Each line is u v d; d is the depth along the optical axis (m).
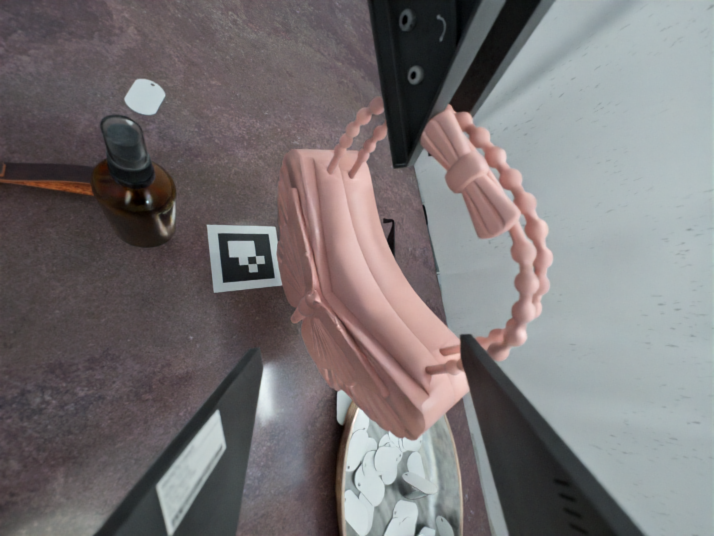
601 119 0.332
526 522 0.066
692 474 0.278
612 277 0.322
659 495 0.298
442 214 0.528
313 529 0.296
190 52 0.346
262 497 0.275
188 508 0.064
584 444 0.351
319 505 0.305
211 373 0.276
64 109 0.258
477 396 0.092
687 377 0.279
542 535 0.060
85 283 0.237
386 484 0.356
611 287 0.323
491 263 0.452
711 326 0.267
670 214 0.288
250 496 0.270
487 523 0.451
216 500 0.074
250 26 0.412
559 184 0.368
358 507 0.319
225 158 0.339
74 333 0.226
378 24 0.107
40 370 0.211
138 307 0.254
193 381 0.265
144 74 0.307
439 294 0.523
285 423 0.305
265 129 0.383
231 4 0.401
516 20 0.100
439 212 0.536
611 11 0.324
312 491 0.304
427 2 0.092
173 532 0.059
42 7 0.267
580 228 0.352
